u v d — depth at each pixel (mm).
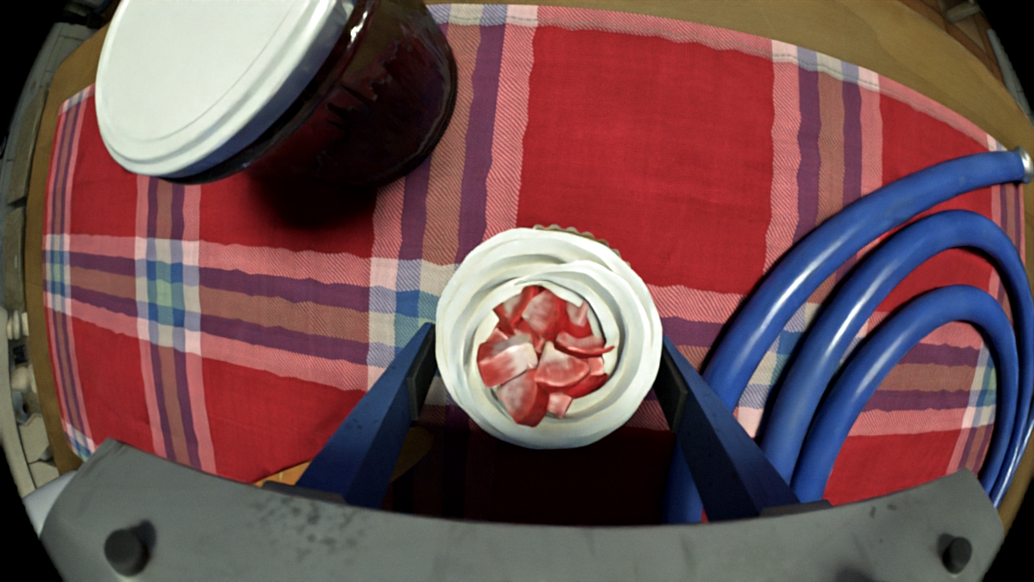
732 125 148
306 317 173
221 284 176
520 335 120
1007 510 145
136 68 66
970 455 148
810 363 141
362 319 170
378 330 170
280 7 62
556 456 169
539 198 158
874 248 145
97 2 879
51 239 193
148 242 179
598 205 156
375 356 172
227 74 64
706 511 88
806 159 145
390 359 171
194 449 191
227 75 64
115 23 65
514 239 123
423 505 178
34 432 273
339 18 66
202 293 178
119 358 189
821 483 144
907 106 136
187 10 64
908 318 135
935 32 126
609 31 148
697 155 151
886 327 140
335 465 74
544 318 113
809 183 146
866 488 157
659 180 152
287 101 70
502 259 118
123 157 68
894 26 131
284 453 183
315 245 169
